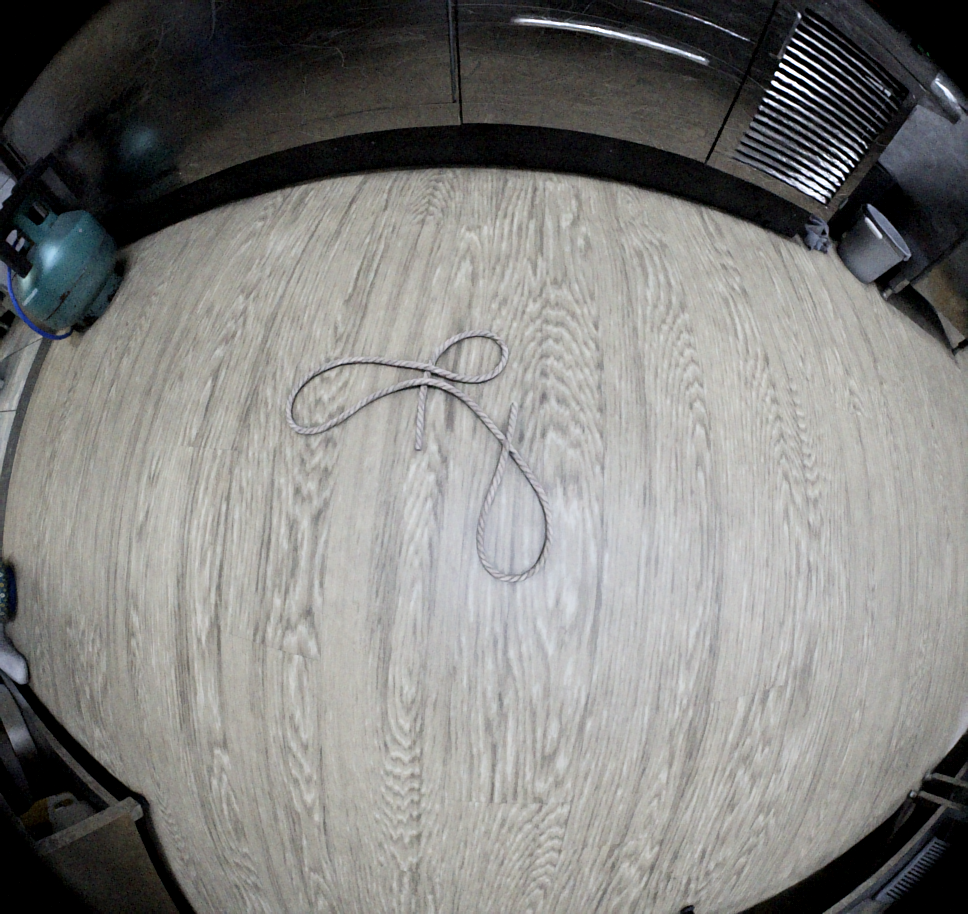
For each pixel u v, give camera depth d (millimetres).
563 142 586
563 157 628
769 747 357
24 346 623
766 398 516
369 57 347
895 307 637
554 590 442
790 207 561
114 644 387
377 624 429
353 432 495
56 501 455
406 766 374
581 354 529
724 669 405
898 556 432
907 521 451
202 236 645
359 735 385
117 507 459
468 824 346
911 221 391
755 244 631
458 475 480
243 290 576
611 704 399
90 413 514
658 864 302
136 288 613
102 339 572
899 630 386
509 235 598
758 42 187
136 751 324
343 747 378
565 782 367
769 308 574
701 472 482
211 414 505
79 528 443
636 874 298
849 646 393
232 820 311
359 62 354
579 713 397
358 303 555
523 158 645
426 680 410
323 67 348
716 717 384
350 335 538
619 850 321
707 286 578
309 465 483
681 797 346
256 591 434
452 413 502
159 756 332
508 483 478
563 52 339
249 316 557
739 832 305
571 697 404
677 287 573
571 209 625
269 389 515
